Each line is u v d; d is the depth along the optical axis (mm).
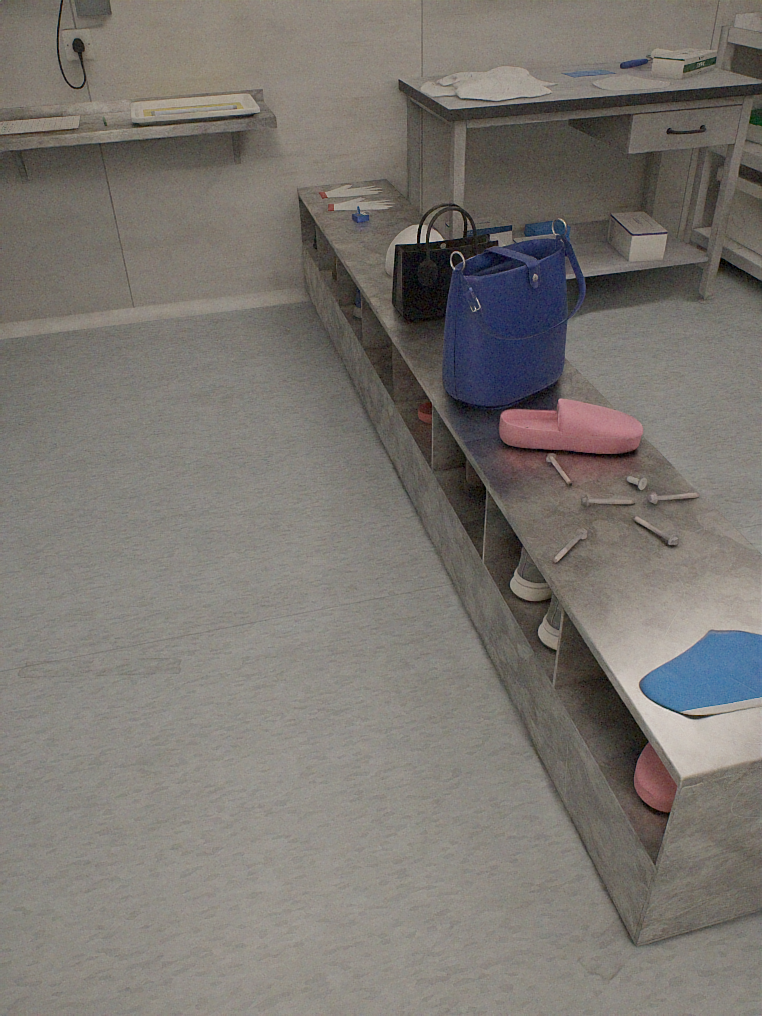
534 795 1561
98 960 1339
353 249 2674
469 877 1435
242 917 1389
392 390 2338
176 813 1551
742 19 3251
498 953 1330
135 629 1948
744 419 2637
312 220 3346
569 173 3531
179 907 1406
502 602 1647
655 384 2838
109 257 3259
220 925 1379
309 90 3105
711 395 2767
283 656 1866
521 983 1293
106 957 1342
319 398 2824
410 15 3049
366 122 3217
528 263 1705
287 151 3204
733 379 2852
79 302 3326
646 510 1511
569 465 1636
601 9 3200
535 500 1545
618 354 3029
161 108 2980
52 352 3175
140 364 3071
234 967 1324
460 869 1447
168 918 1391
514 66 3237
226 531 2242
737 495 2310
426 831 1507
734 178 3091
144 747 1675
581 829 1435
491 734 1677
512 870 1443
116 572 2117
